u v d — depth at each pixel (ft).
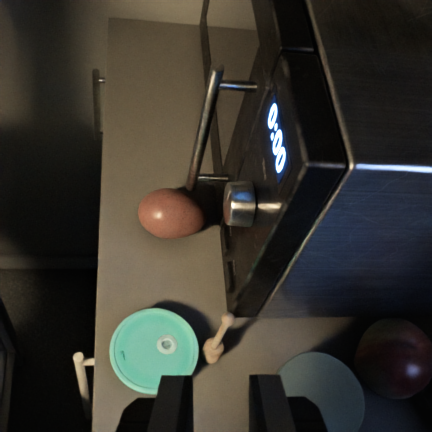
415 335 1.763
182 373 1.732
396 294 1.808
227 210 1.564
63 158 3.731
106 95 2.407
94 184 4.025
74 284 5.032
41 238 4.642
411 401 1.884
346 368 1.612
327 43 1.356
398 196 1.266
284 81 1.285
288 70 1.285
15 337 4.115
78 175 3.913
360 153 1.169
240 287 1.694
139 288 1.937
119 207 2.105
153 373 1.715
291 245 1.444
